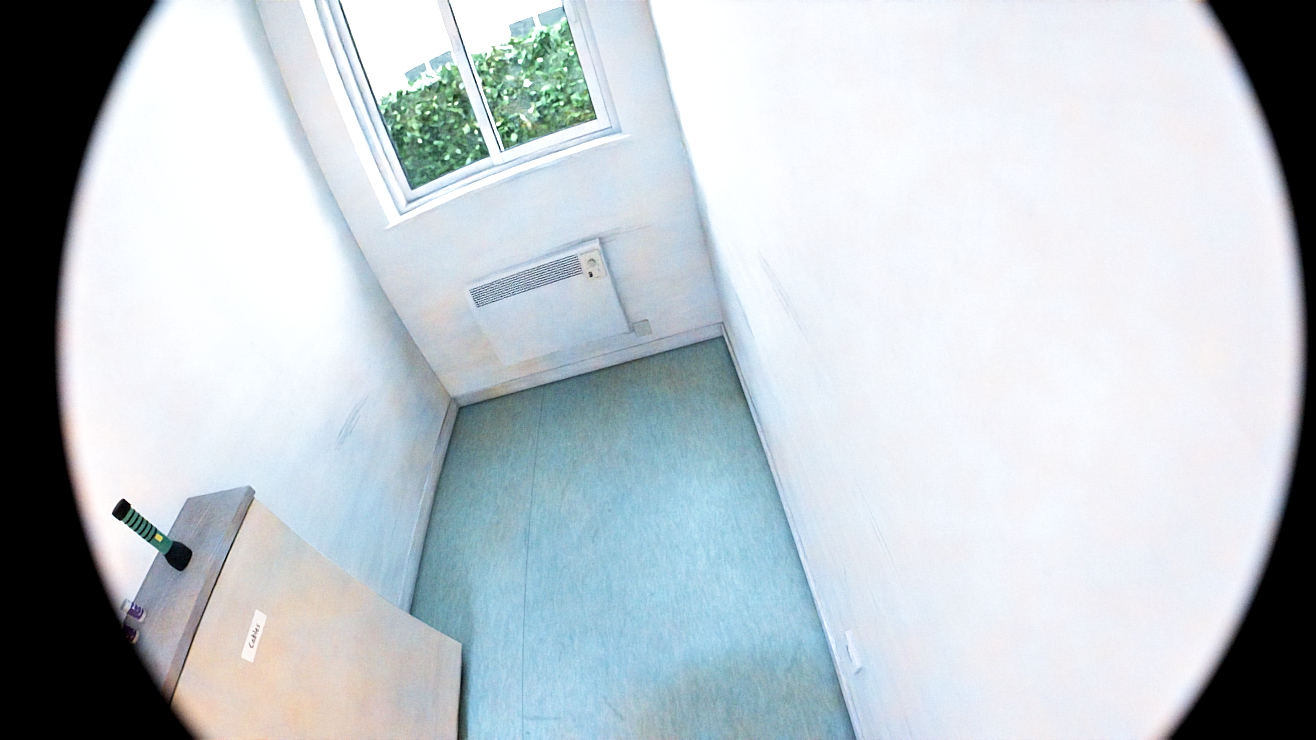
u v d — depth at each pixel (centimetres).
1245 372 6.0
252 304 93.7
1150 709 8.0
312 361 117.4
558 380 209.7
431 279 170.3
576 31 133.3
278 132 107.1
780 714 85.2
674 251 180.7
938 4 14.6
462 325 185.6
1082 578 13.7
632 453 165.5
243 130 90.0
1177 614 7.9
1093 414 13.0
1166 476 9.2
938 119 18.7
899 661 43.4
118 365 47.2
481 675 104.7
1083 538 13.8
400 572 129.6
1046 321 15.3
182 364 65.7
